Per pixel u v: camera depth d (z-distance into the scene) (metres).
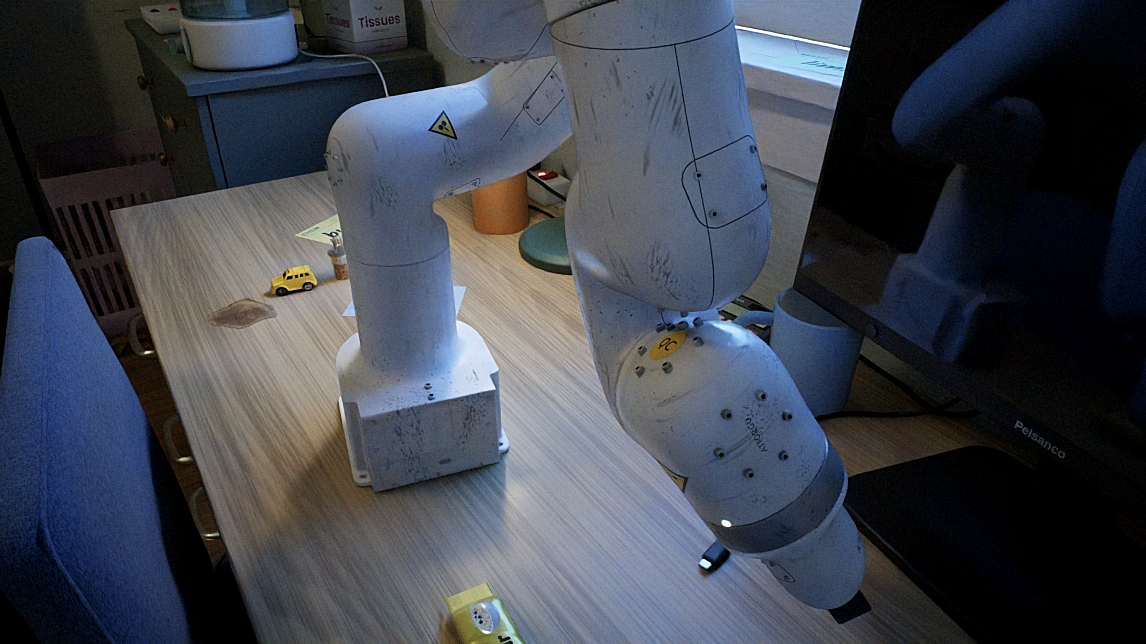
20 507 0.357
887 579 0.521
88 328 0.589
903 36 0.530
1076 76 0.426
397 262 0.547
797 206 0.810
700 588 0.514
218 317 0.830
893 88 0.544
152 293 0.879
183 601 0.563
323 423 0.669
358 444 0.592
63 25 2.143
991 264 0.492
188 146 1.483
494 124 0.556
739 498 0.350
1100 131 0.419
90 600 0.380
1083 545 0.532
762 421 0.338
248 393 0.707
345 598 0.504
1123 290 0.419
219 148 1.284
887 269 0.572
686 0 0.291
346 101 1.372
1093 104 0.420
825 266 0.632
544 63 0.519
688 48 0.294
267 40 1.274
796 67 0.728
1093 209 0.428
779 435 0.343
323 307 0.852
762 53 0.791
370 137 0.506
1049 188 0.450
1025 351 0.479
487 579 0.520
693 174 0.304
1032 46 0.447
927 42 0.513
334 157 0.511
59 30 2.143
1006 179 0.475
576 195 0.366
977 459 0.613
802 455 0.351
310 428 0.662
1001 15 0.462
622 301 0.399
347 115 0.513
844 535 0.378
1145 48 0.392
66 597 0.360
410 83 1.425
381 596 0.506
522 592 0.510
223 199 1.143
